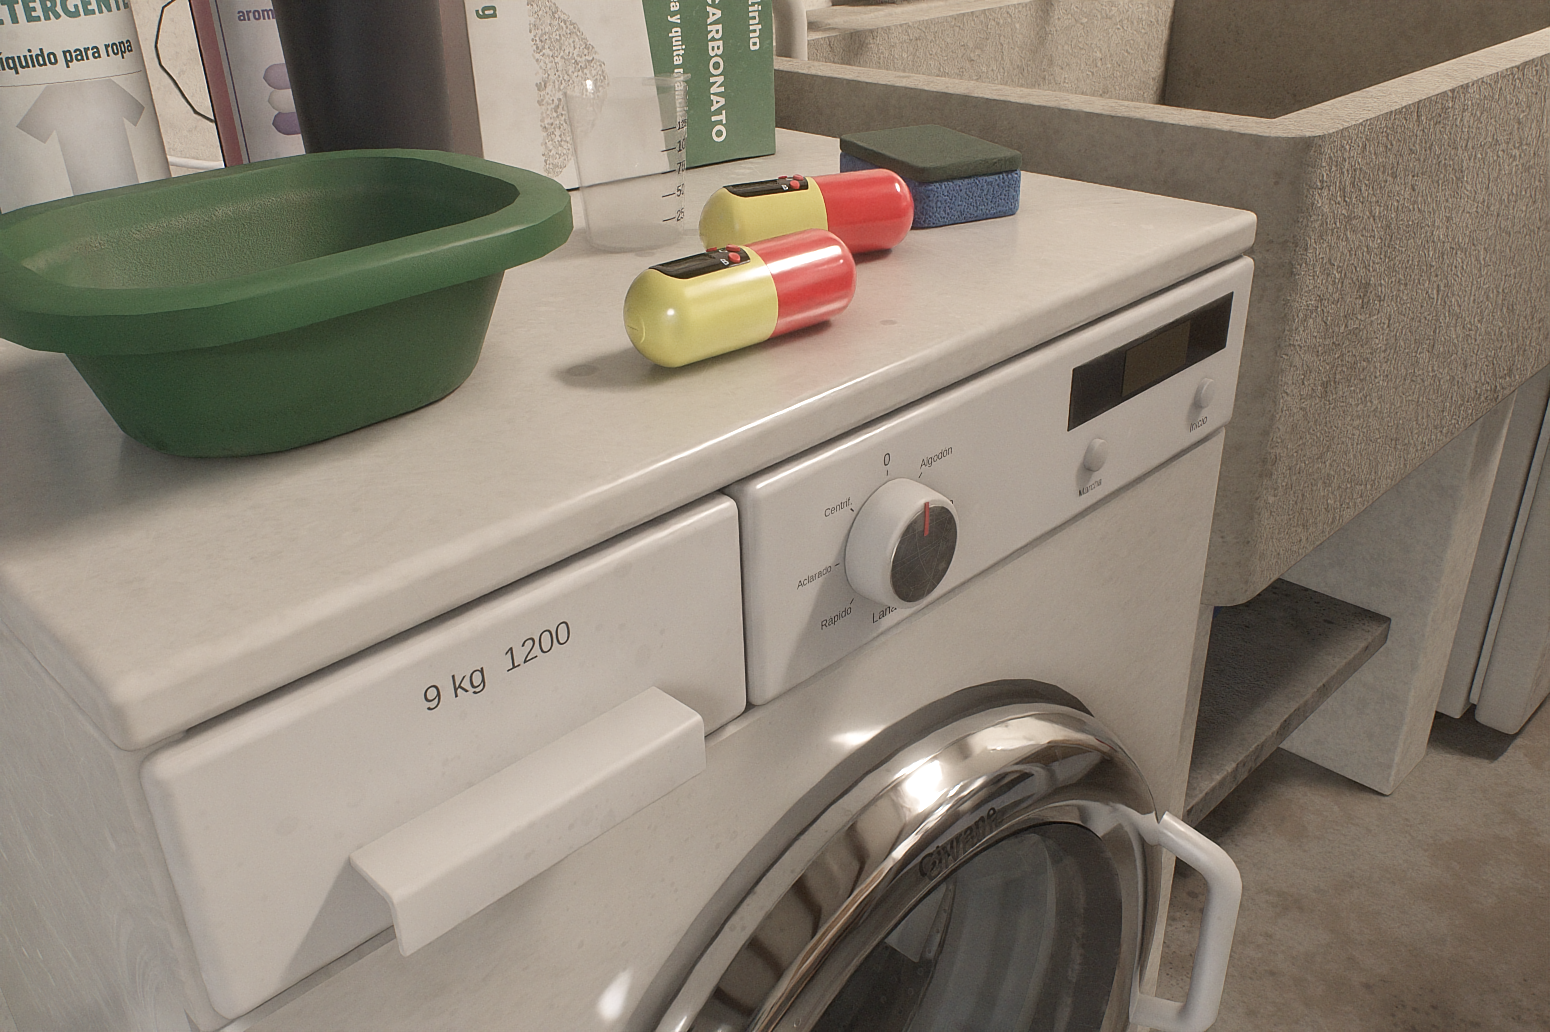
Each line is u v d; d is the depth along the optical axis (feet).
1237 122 2.454
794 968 1.719
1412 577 4.702
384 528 1.310
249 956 1.241
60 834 1.490
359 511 1.345
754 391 1.603
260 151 2.280
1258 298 2.490
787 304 1.695
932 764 1.909
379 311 1.440
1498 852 4.803
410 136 2.047
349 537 1.295
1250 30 4.672
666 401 1.583
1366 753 5.084
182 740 1.144
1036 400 1.929
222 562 1.257
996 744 1.987
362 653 1.259
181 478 1.427
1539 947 4.398
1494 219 3.172
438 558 1.265
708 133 2.653
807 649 1.720
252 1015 1.290
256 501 1.372
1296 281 2.480
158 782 1.121
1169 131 2.488
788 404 1.569
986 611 2.046
